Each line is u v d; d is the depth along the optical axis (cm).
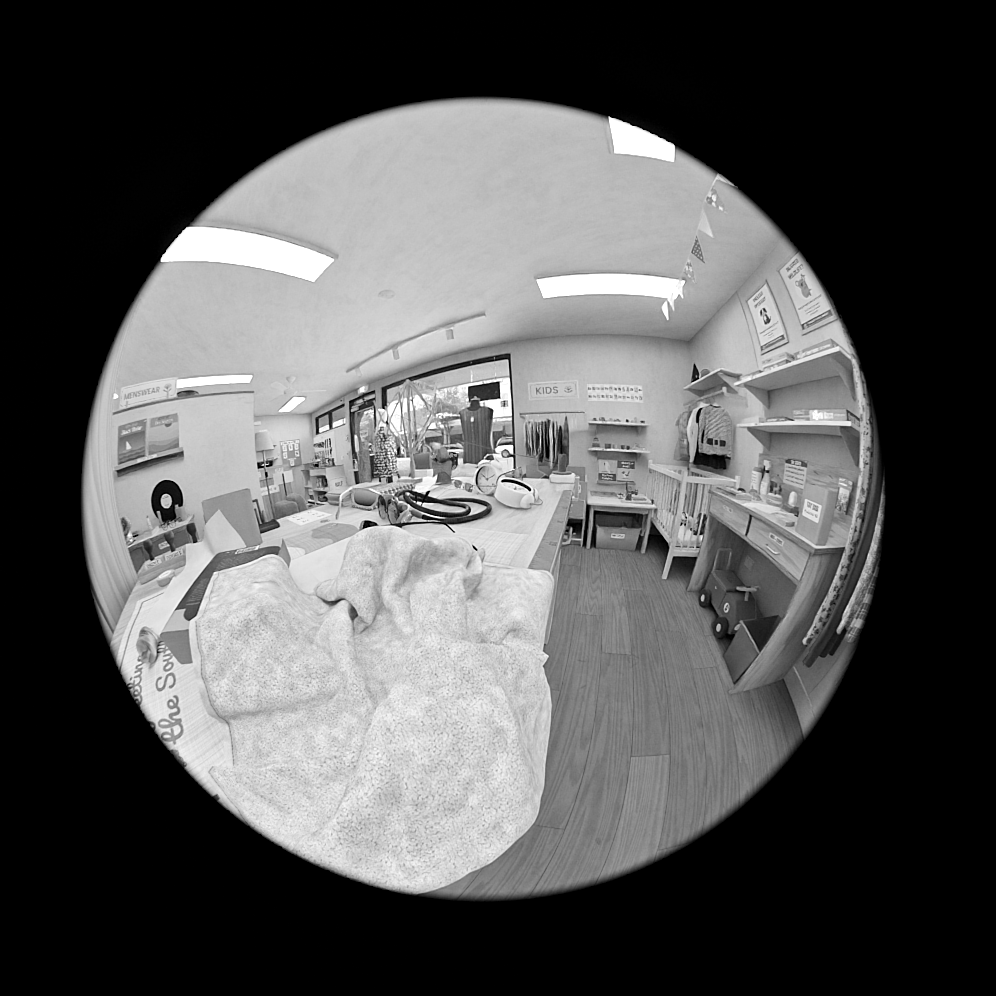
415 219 53.3
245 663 5.9
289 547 32.0
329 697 8.5
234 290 39.9
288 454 425.3
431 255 87.0
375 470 337.0
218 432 92.1
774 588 51.0
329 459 417.7
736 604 64.0
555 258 89.3
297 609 13.1
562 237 67.9
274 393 252.8
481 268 105.5
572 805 21.7
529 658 13.0
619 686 69.0
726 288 46.9
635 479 222.7
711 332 99.3
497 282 123.0
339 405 411.8
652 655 79.6
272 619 9.2
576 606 133.3
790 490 46.0
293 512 140.3
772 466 62.3
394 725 6.4
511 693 11.0
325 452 464.2
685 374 163.5
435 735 6.5
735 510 73.3
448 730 7.0
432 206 45.7
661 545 195.1
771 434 61.1
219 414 89.6
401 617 15.9
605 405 218.1
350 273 84.7
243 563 13.9
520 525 41.6
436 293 133.2
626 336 182.7
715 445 116.9
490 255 91.4
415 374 310.3
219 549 22.6
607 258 77.3
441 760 5.5
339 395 381.7
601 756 38.8
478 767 5.7
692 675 56.8
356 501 46.9
